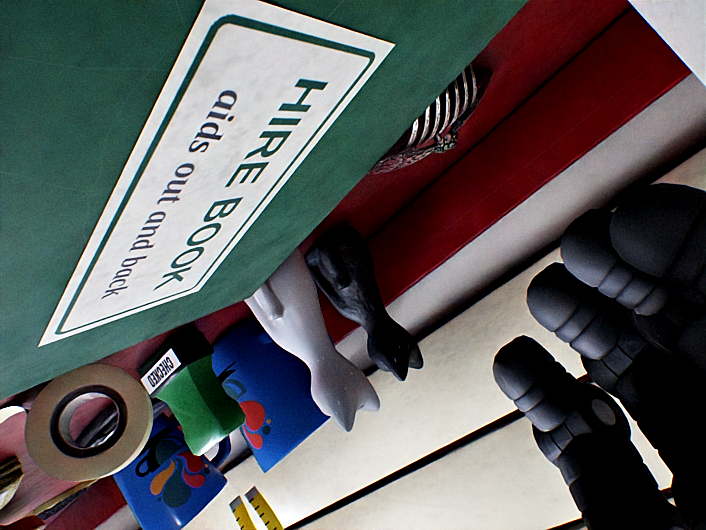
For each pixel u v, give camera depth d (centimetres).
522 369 14.5
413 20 11.4
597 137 33.3
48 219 9.3
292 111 11.5
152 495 44.6
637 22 31.0
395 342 31.6
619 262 11.0
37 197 8.5
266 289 25.7
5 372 14.0
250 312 38.8
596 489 12.8
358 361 48.6
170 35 7.3
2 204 8.1
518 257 39.0
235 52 8.5
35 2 5.7
